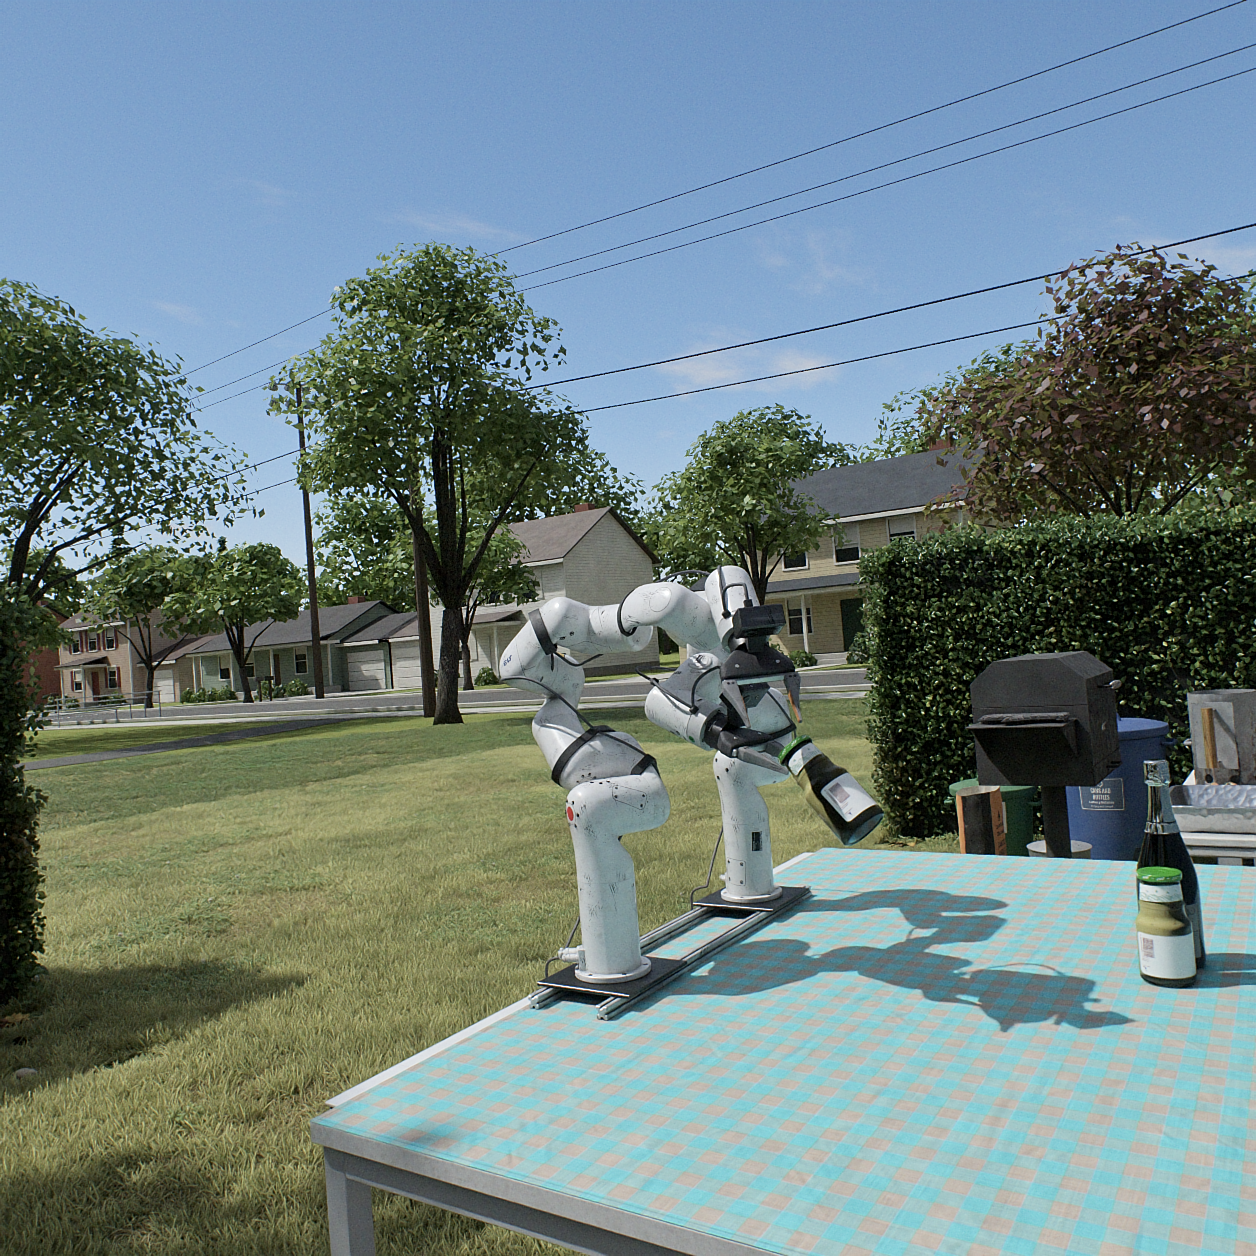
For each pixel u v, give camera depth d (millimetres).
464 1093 1321
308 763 14094
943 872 2296
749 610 1452
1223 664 5168
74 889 6361
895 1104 1198
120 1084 3154
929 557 5929
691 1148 1131
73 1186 2598
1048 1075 1242
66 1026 3810
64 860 7512
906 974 1642
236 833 8101
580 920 1688
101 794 11794
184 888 6129
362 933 4842
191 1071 3243
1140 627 5337
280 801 9916
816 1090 1251
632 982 1627
